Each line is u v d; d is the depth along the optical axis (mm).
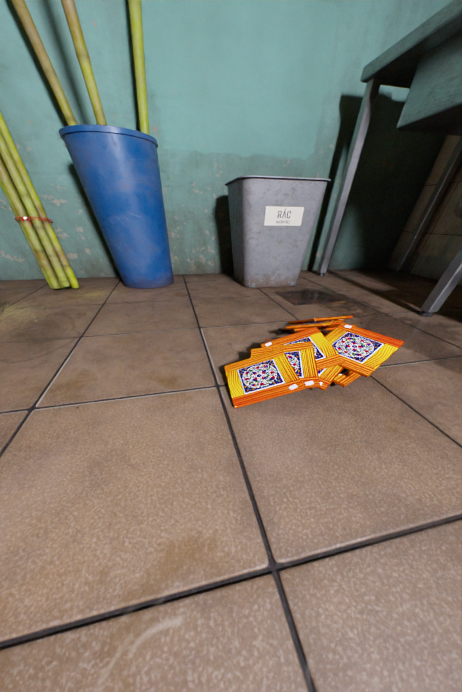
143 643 176
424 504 264
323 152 1036
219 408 393
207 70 810
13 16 670
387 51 710
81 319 721
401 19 818
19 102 777
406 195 1236
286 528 242
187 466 301
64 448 323
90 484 280
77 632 181
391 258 1463
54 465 301
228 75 827
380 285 1122
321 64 853
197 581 206
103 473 292
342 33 813
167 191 1021
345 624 186
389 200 1237
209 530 240
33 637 180
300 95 898
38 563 216
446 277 683
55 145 860
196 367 498
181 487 278
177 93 832
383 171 1136
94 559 219
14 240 1032
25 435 341
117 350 558
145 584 204
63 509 256
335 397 419
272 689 160
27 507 257
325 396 422
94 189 768
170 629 183
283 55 821
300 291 1019
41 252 882
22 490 273
